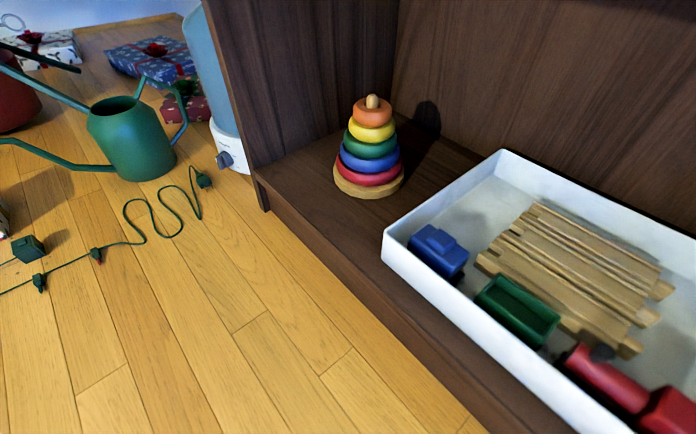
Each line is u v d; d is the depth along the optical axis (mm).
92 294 464
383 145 422
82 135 755
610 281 335
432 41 503
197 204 588
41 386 381
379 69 568
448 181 489
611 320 305
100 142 572
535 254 358
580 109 395
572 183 411
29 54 838
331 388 379
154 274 488
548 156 452
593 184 425
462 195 457
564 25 367
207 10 350
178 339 419
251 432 348
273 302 456
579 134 409
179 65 930
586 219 419
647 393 243
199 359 401
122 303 454
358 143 424
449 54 492
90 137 749
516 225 393
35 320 437
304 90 487
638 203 397
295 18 415
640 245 386
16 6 1122
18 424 355
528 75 421
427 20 492
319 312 446
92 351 408
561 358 284
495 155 456
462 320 315
